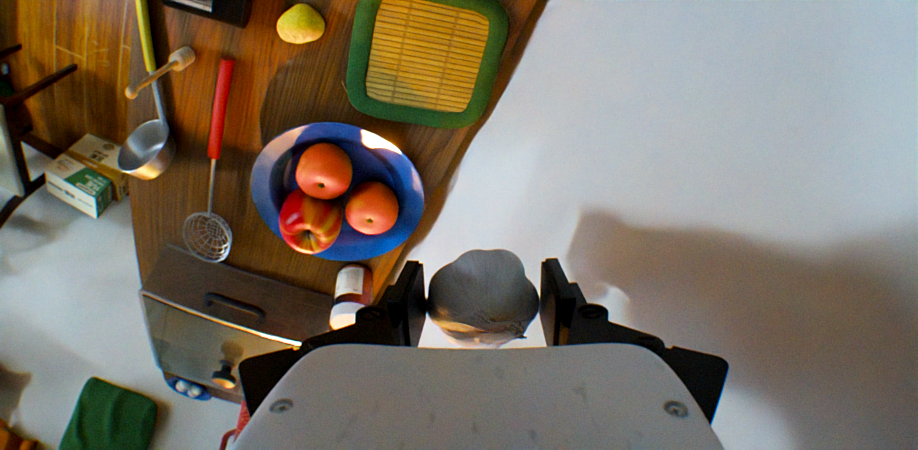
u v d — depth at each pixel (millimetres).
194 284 431
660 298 147
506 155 352
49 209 973
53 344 639
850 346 64
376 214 400
